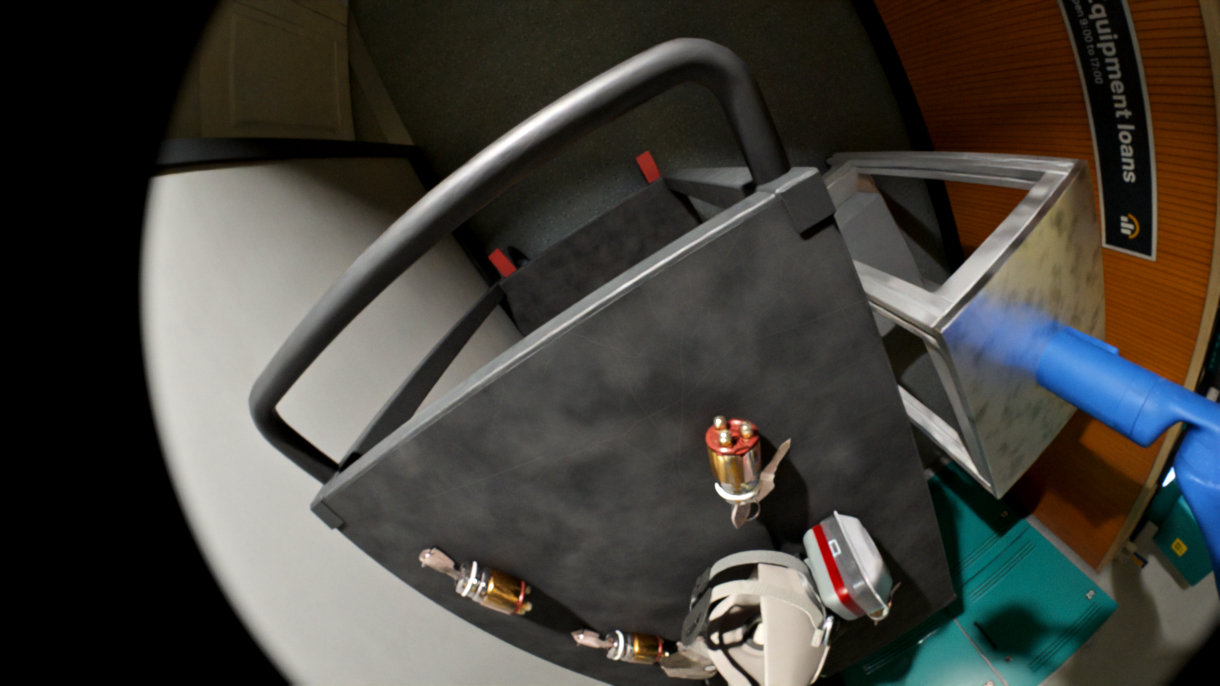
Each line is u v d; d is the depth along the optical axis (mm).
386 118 709
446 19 685
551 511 225
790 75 972
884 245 909
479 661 251
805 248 219
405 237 160
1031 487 1384
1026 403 482
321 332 155
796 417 254
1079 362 401
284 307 267
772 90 973
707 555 275
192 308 140
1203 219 378
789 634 214
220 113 254
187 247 143
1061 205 387
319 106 533
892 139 1108
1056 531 1279
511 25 745
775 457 258
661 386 220
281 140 307
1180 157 380
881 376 265
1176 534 627
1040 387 484
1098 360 379
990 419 458
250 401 141
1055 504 1229
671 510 250
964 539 1251
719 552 278
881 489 308
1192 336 472
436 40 695
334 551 194
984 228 1025
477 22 715
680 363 219
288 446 168
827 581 228
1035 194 420
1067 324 462
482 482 206
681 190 583
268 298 246
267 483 164
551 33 782
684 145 958
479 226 869
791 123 1013
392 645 181
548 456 213
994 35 625
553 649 276
